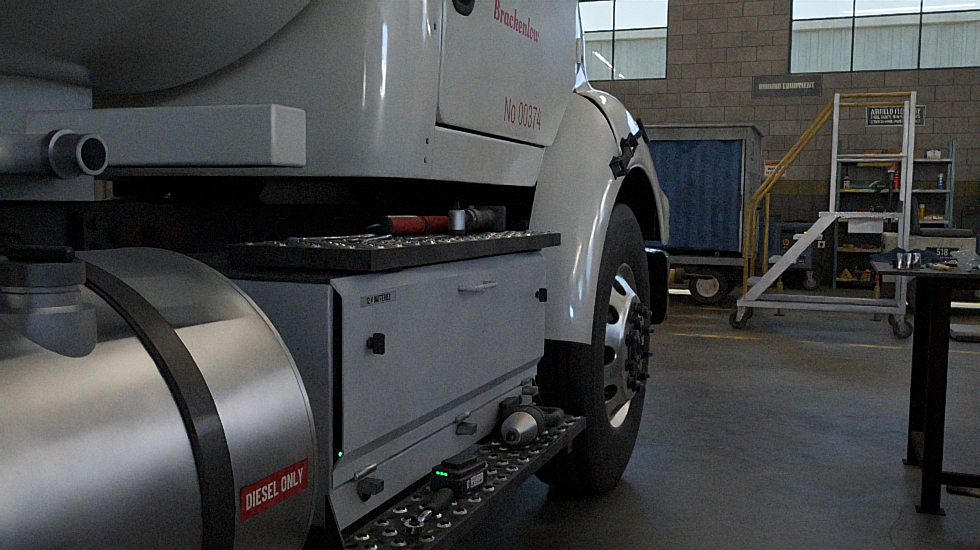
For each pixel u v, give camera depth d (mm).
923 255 3494
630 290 3256
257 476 1210
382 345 1511
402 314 1640
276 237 2454
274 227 2443
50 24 1385
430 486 1744
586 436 2864
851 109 11779
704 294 9476
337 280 1459
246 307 1346
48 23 1380
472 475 1748
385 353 1583
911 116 7047
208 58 1718
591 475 2986
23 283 993
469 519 1629
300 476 1306
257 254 1549
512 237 2119
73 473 937
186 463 1088
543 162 2779
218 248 2223
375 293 1539
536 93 2572
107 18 1431
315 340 1461
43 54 1492
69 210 1785
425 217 2127
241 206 2303
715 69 12354
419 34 1849
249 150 1469
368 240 1648
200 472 1102
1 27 1347
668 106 12612
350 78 1821
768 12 12059
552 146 2807
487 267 2050
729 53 12273
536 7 2530
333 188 3316
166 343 1141
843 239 11923
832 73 11834
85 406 986
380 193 3244
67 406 966
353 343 1474
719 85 12349
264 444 1232
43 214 1726
